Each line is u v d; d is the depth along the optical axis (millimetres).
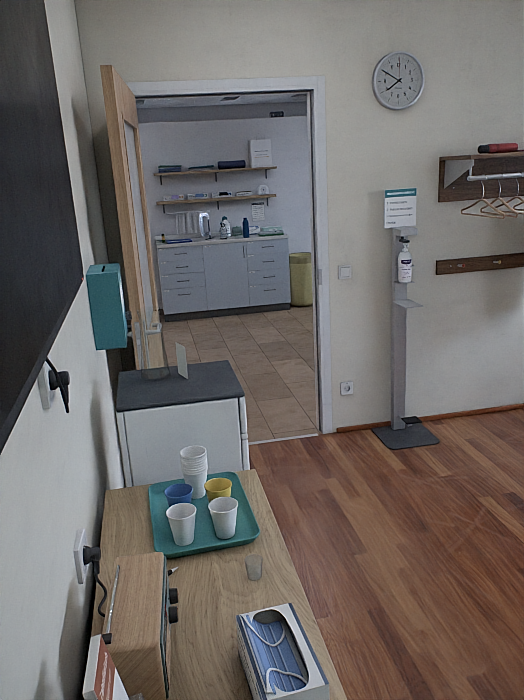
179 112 11697
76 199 2047
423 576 2602
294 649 1058
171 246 6853
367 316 3831
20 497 845
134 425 1746
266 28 3270
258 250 7064
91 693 804
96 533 1619
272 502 3227
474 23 3468
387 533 2908
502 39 3522
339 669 2158
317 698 955
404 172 3624
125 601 1084
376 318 3846
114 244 3423
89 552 1269
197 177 7167
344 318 3805
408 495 3220
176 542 1456
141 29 3160
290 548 2837
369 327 3854
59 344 1334
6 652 708
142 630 1014
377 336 3881
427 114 3557
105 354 2524
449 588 2523
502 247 3876
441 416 4110
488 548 2761
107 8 3107
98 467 1827
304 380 4986
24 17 841
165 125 6949
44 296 742
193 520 1444
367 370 3933
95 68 3169
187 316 7187
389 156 3581
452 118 3591
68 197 1114
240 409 1796
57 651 984
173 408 1754
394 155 3585
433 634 2290
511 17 3498
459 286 3893
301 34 3311
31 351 628
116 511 1624
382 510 3098
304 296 7424
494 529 2896
